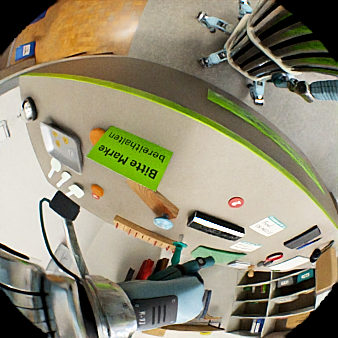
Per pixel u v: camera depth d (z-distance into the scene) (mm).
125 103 189
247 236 333
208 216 300
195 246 465
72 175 394
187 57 750
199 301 87
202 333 952
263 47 212
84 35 677
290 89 304
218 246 420
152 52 775
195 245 458
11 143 269
